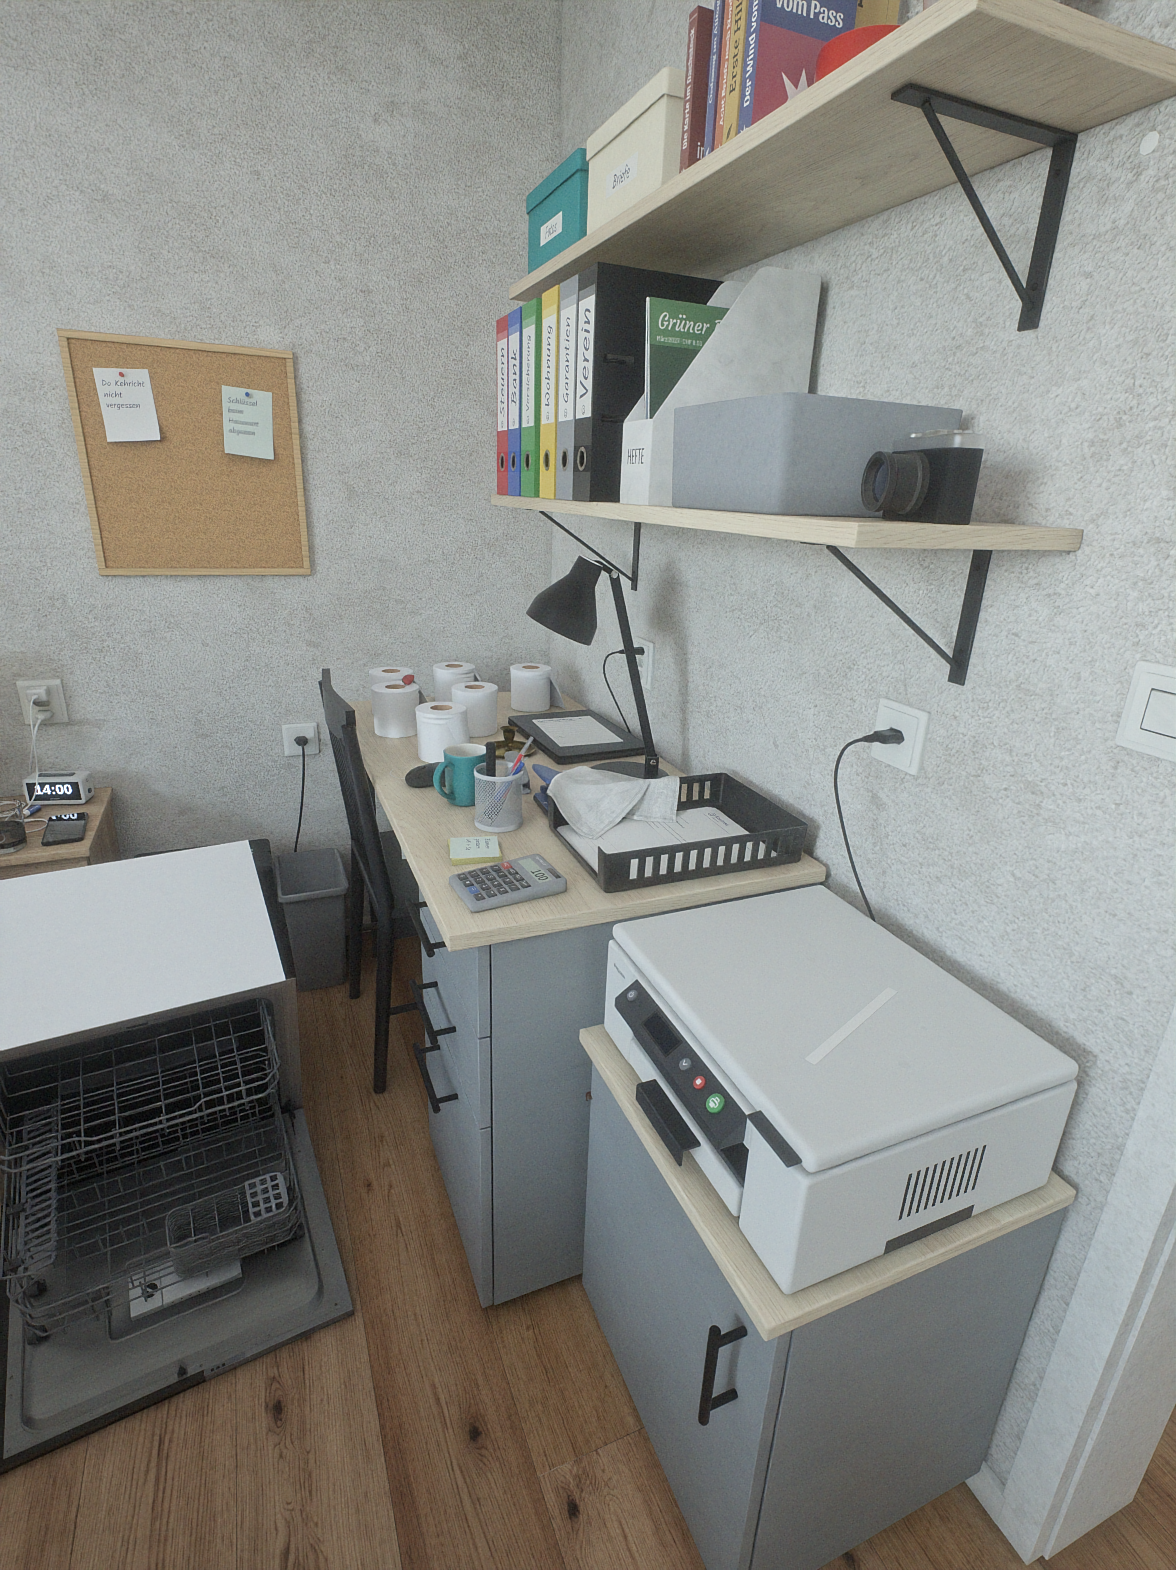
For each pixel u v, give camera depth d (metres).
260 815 2.148
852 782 1.184
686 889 1.147
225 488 1.851
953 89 0.709
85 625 1.842
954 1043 0.851
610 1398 1.186
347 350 1.865
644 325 1.160
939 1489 1.035
